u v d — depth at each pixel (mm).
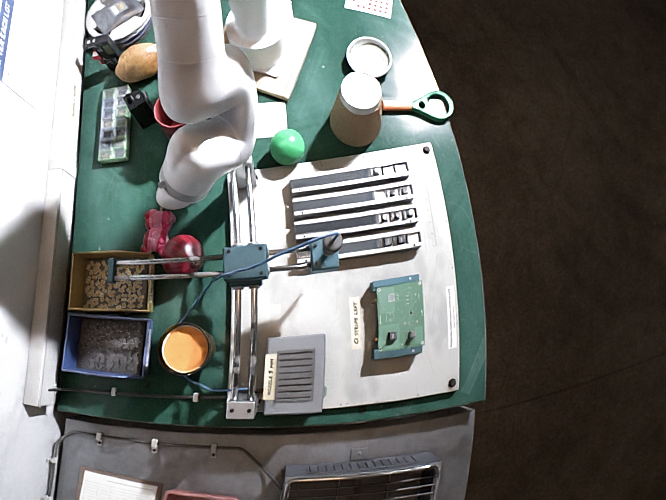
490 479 480
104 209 849
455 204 465
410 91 575
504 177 833
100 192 870
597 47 596
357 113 547
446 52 1095
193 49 417
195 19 399
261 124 733
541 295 615
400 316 438
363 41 646
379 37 643
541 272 640
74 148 885
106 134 910
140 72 880
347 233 549
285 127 703
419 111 547
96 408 679
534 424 459
